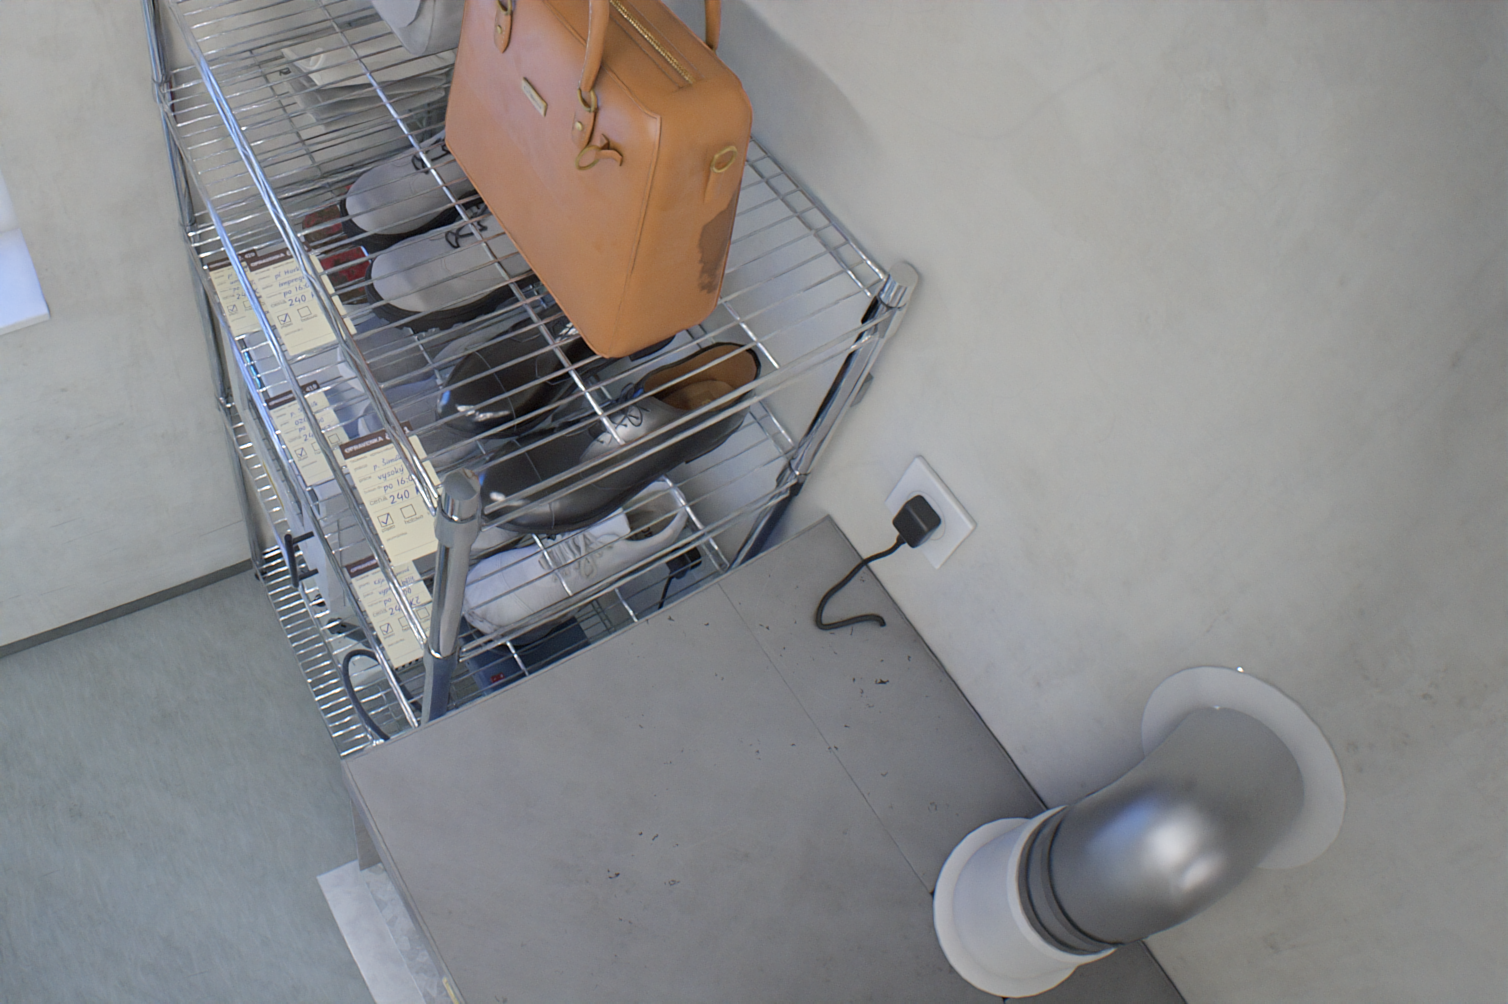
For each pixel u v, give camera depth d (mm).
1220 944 605
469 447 1342
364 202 1207
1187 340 606
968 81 743
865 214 891
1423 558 449
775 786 840
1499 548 399
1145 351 641
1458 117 404
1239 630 588
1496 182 389
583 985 721
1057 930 607
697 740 877
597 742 879
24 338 1679
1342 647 506
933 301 836
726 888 776
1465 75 396
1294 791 528
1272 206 527
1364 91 456
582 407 1483
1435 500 440
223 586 2479
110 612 2371
